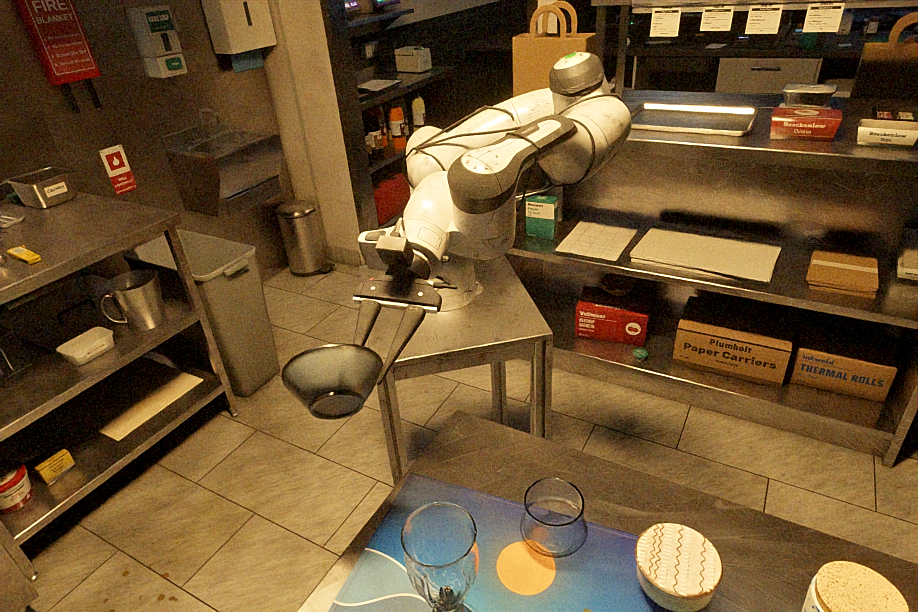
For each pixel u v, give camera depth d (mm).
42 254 1761
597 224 2462
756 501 1925
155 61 2520
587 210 2551
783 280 1989
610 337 2466
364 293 838
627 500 868
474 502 881
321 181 3339
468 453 967
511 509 866
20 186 2050
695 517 836
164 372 2431
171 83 2701
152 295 2047
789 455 2080
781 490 1956
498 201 824
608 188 2455
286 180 3429
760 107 2072
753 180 2168
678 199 2336
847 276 1909
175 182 2818
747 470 2034
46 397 1791
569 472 920
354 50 3706
